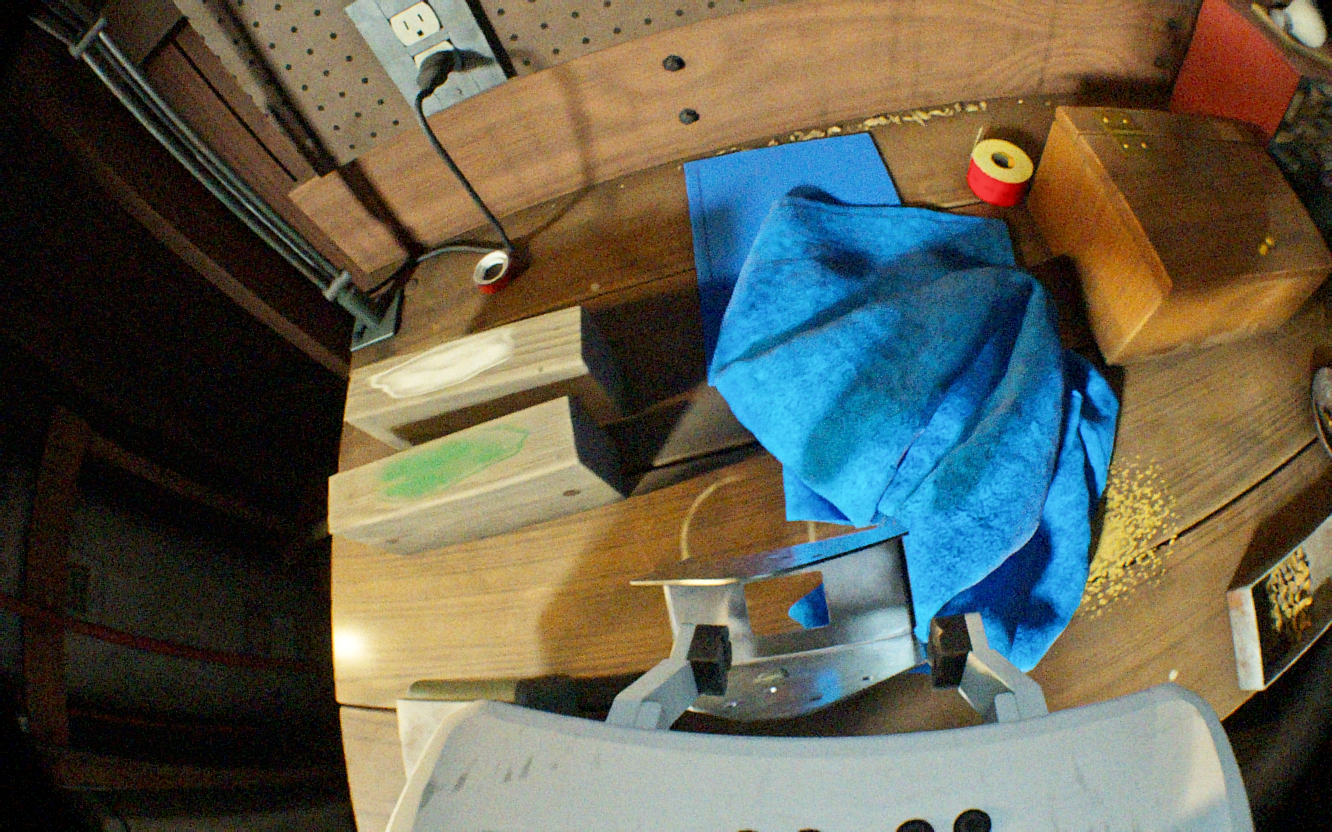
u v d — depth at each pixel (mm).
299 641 1007
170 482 751
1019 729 84
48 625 338
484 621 348
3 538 315
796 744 99
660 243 459
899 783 82
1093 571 264
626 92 423
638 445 381
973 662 117
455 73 348
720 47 395
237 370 807
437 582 369
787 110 463
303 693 991
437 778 96
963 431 273
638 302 436
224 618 815
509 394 341
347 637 363
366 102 354
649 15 347
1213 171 239
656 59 398
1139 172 255
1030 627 240
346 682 346
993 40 389
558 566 355
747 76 424
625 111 441
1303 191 303
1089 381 301
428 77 312
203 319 666
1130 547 261
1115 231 269
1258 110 255
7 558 312
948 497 249
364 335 498
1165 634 226
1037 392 252
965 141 437
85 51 133
